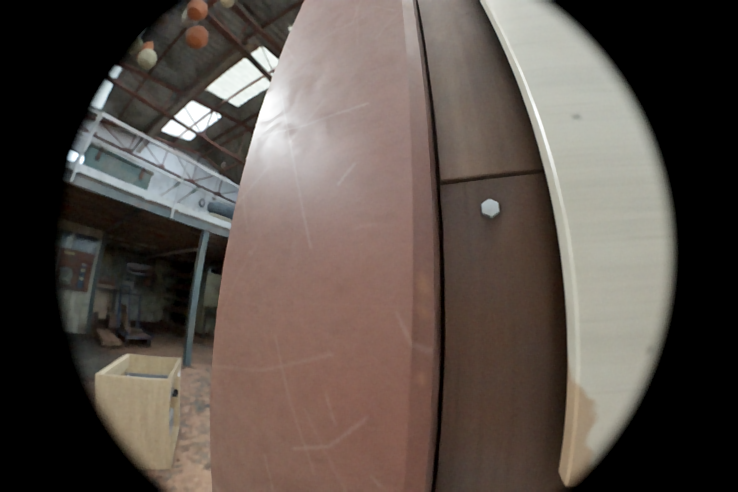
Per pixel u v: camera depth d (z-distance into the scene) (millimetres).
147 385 1058
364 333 106
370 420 94
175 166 7826
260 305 138
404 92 130
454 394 109
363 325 107
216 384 142
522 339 102
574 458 63
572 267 82
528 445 87
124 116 5453
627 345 65
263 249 148
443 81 156
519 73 111
